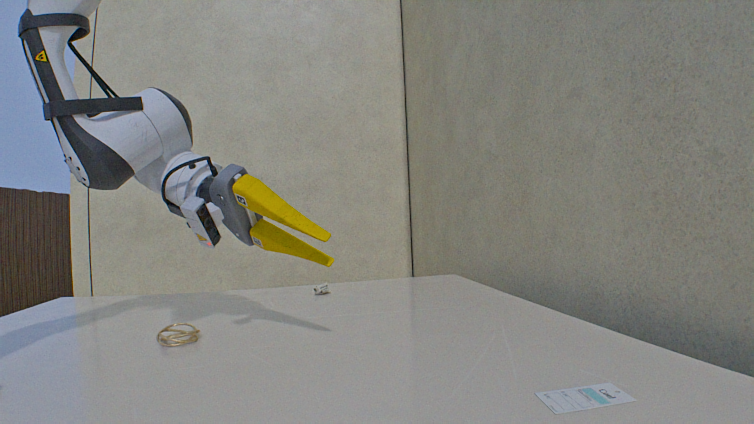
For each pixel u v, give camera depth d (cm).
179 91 212.7
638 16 64.0
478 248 138.9
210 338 68.3
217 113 216.2
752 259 46.2
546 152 96.1
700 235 54.9
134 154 49.8
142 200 207.1
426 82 193.4
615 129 72.4
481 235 136.0
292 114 223.9
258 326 75.9
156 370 52.5
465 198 149.1
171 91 211.8
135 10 209.0
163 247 208.4
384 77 234.7
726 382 38.2
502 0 113.2
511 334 64.6
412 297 97.5
